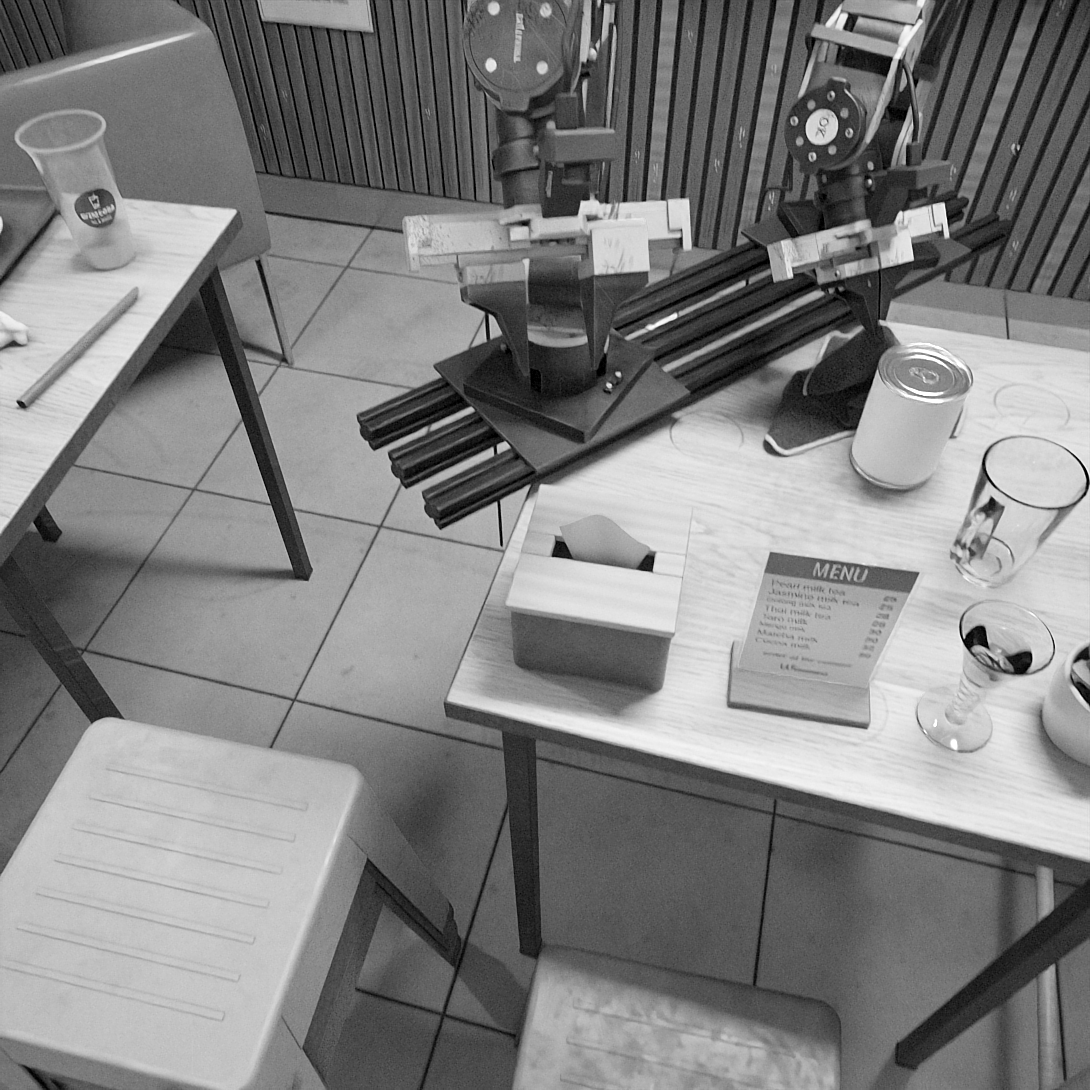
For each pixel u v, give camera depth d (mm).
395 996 1292
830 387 949
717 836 1432
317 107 2280
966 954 1319
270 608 1715
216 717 1572
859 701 745
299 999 792
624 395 931
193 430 2018
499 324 628
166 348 2197
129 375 1044
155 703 1590
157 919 799
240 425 2027
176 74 1603
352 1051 1249
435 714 1571
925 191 787
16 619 997
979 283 2181
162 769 889
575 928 1347
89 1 1766
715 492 902
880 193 814
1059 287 2139
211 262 1183
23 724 1567
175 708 1584
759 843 1424
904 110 969
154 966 776
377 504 1876
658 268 2379
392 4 2066
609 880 1391
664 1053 839
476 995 1291
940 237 896
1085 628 797
